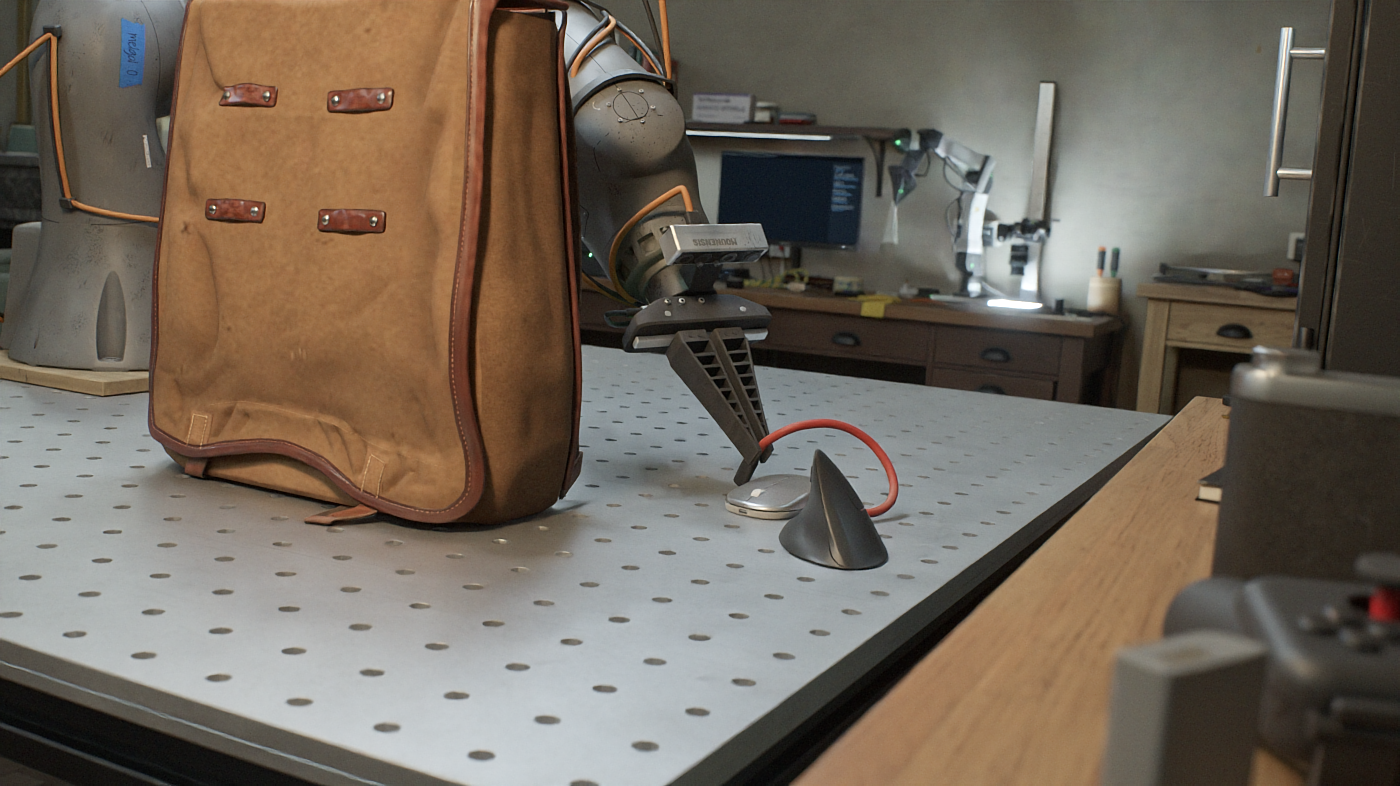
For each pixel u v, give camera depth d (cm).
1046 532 121.7
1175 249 449.5
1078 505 128.4
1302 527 50.2
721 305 117.9
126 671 64.2
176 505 97.3
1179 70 443.1
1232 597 39.3
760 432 111.8
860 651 75.9
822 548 92.8
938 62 477.0
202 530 90.9
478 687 65.4
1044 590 53.3
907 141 440.9
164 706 62.4
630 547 93.9
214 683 63.5
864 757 35.7
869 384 193.8
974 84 472.4
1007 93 467.8
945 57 475.7
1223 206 441.7
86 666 64.7
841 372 504.2
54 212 149.6
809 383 190.6
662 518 103.2
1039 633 47.6
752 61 506.6
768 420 154.7
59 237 149.5
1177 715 28.0
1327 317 87.3
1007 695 41.1
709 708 64.6
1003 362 407.0
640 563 89.9
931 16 476.3
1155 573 57.0
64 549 84.1
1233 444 51.5
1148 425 170.2
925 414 167.4
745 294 436.0
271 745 59.5
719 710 64.5
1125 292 457.9
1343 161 85.9
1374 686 32.0
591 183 120.0
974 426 160.5
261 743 59.7
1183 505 71.9
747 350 116.5
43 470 105.6
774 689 67.8
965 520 109.1
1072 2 455.4
